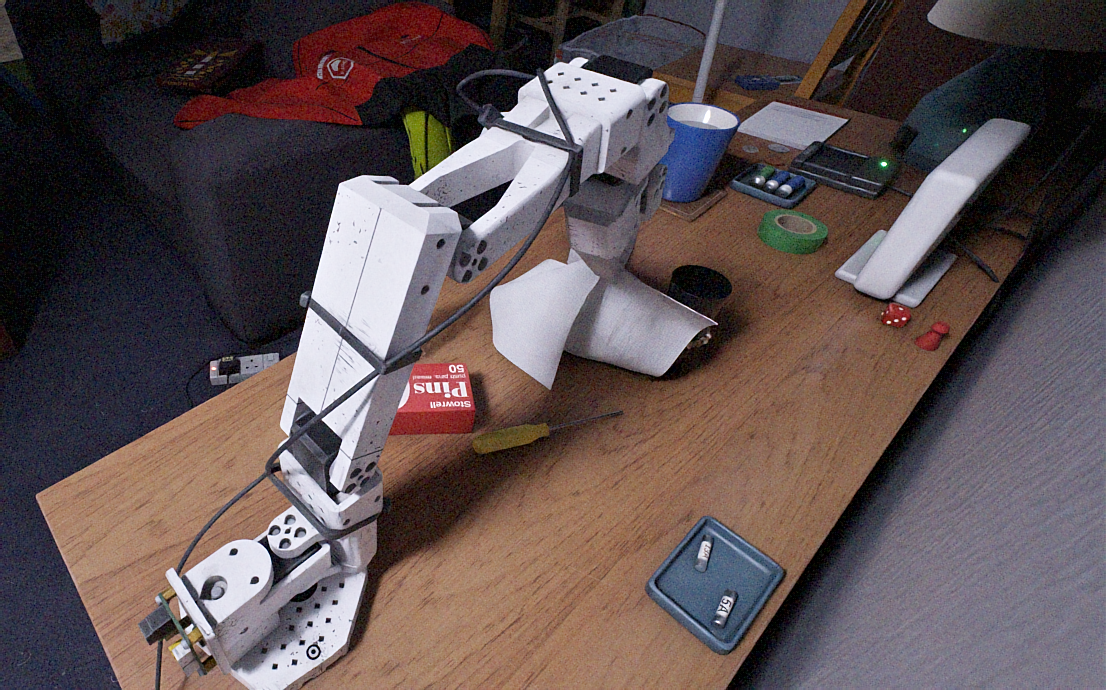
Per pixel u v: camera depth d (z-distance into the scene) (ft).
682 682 1.081
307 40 5.365
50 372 4.873
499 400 1.597
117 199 6.999
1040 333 1.340
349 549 1.101
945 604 0.707
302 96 4.557
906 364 1.682
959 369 2.039
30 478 4.104
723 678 1.086
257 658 1.071
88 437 4.368
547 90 0.917
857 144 2.747
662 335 1.467
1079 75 3.315
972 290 1.930
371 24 5.024
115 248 6.226
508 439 1.442
